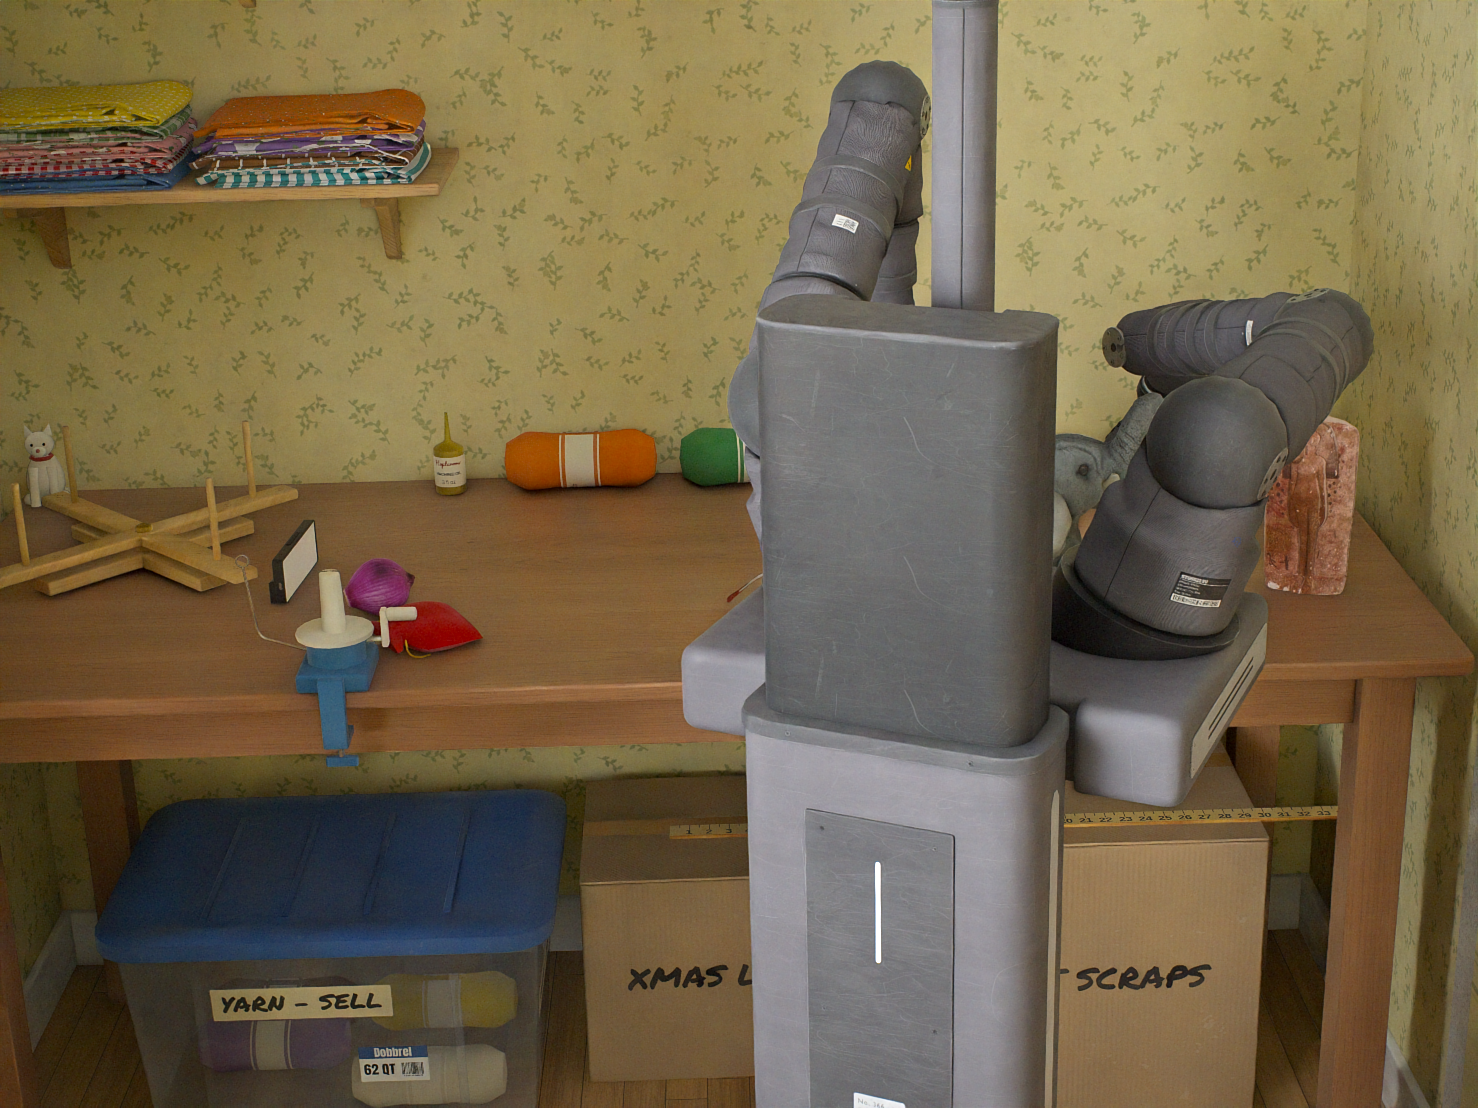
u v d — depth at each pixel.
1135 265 3.143
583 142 3.075
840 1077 1.960
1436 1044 2.860
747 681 1.980
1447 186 2.718
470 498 3.136
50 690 2.555
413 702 2.533
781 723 1.868
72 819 3.415
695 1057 3.141
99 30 3.016
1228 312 2.374
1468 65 2.629
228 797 3.406
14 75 3.035
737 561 2.879
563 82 3.047
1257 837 2.899
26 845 3.302
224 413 3.200
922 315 1.774
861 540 1.800
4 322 3.151
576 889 3.466
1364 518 3.114
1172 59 3.047
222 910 2.991
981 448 1.731
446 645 2.622
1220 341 2.376
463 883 3.042
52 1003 3.357
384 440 3.217
